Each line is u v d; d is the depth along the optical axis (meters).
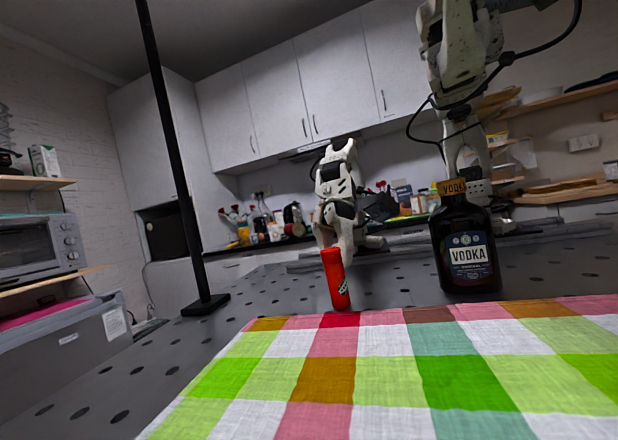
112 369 0.259
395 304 0.278
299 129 1.538
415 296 0.288
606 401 0.123
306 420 0.147
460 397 0.142
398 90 1.338
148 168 1.628
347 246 0.284
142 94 1.586
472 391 0.144
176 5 1.325
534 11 1.368
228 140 1.710
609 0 1.270
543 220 0.463
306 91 1.501
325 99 1.469
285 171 1.928
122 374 0.245
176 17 1.398
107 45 1.494
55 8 1.213
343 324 0.254
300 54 1.492
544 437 0.112
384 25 1.331
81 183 1.473
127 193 1.712
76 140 1.490
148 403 0.193
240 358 0.229
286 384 0.182
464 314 0.227
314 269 0.503
